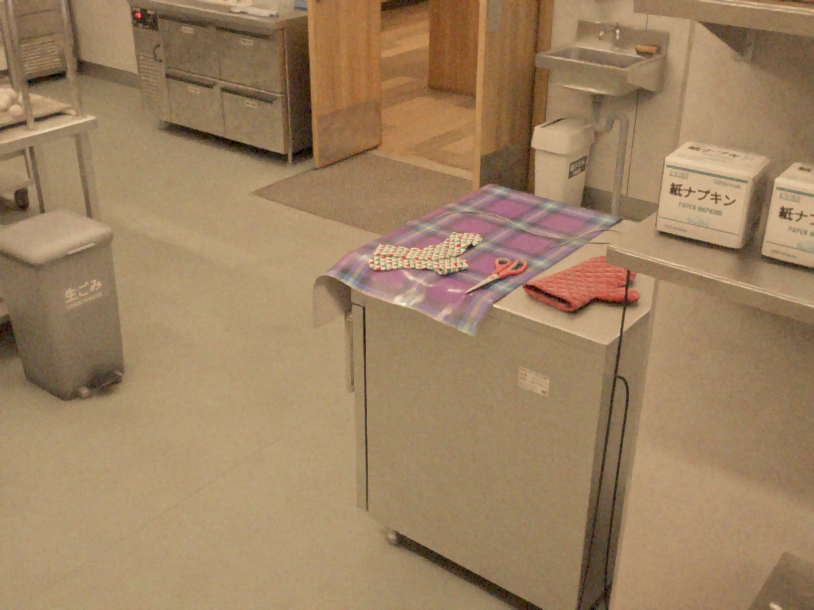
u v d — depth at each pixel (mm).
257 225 4579
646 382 1812
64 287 3066
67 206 4774
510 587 2331
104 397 3249
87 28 6870
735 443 1741
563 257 2246
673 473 1850
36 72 6731
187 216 4671
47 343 3131
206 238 4438
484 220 2439
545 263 2215
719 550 1849
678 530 1893
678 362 1753
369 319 2293
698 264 1344
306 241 4417
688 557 1902
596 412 1970
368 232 4515
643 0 1234
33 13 6594
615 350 1936
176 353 3511
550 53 4308
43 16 6651
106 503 2759
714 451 1774
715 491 1805
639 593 2017
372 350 2327
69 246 3026
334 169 5288
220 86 5328
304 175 5199
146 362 3453
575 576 2180
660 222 1431
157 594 2444
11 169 4770
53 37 6756
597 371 1931
